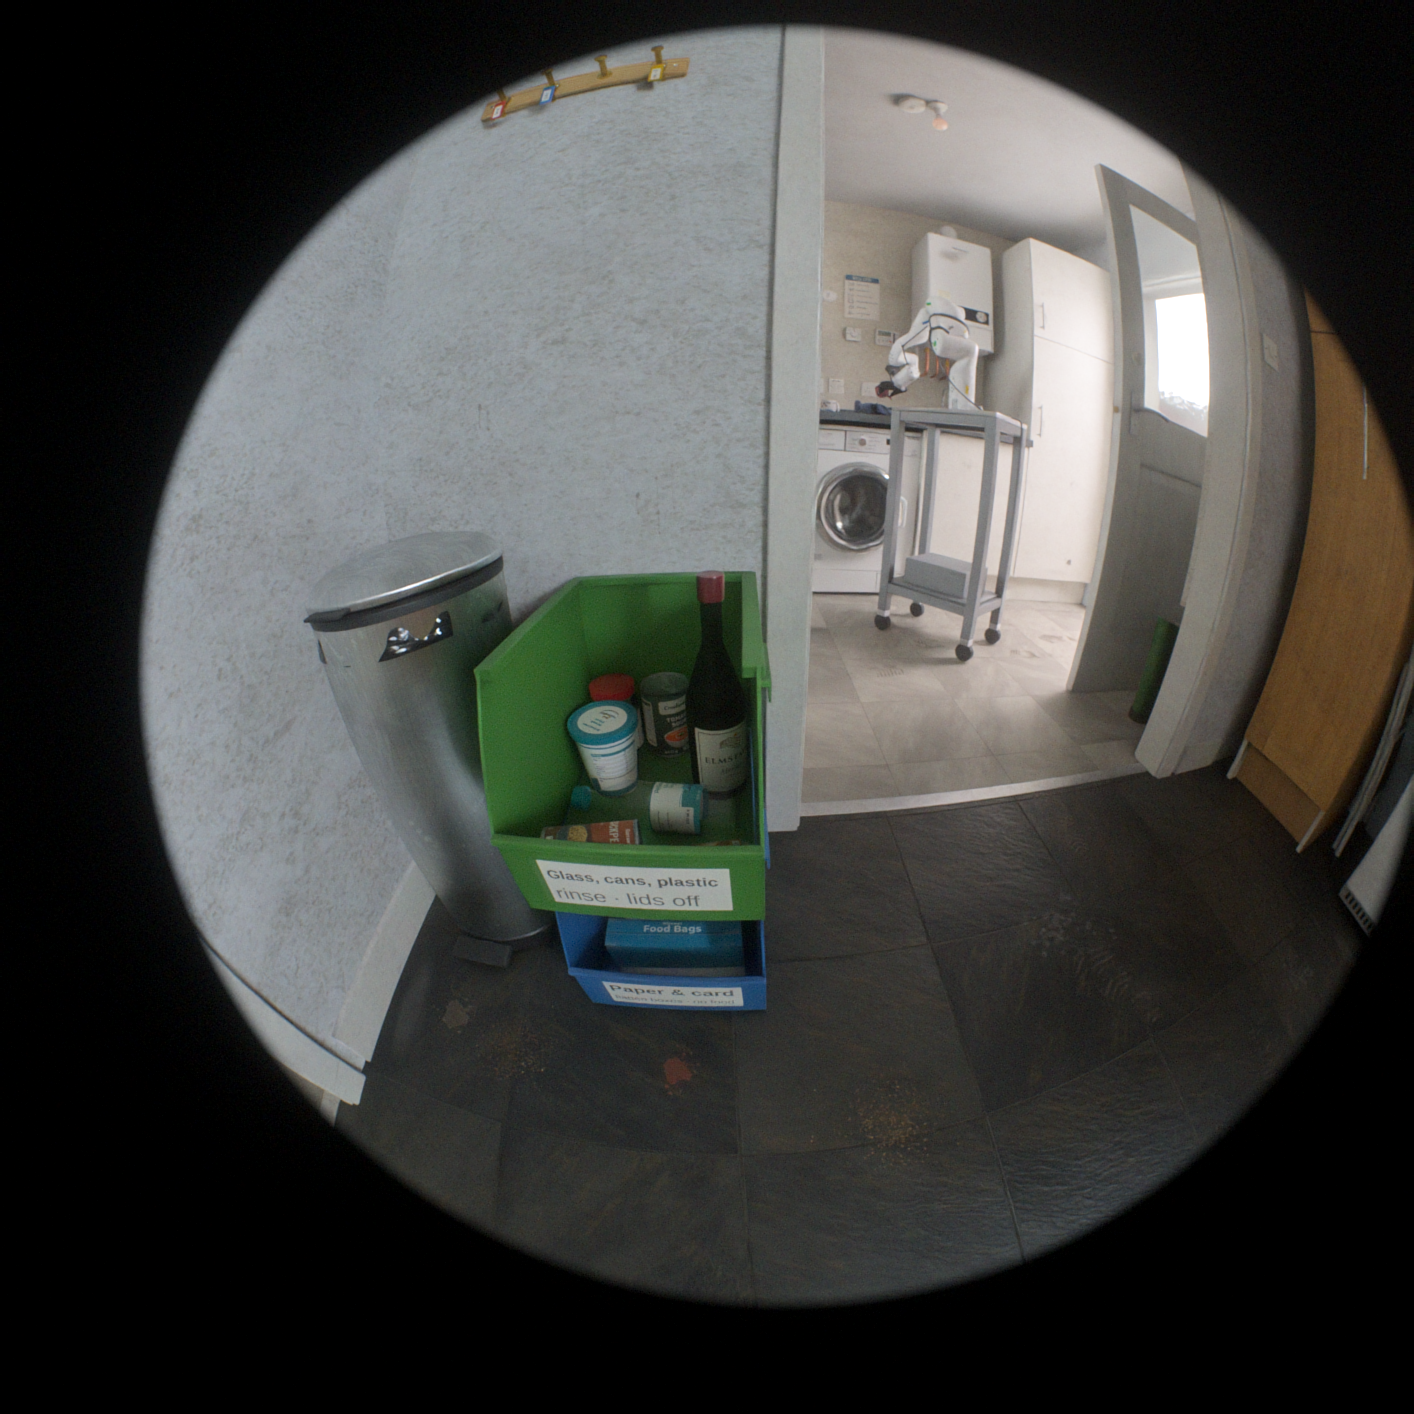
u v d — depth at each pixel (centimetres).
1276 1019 30.2
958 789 104.7
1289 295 37.9
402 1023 40.5
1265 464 63.7
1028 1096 39.2
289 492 34.2
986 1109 38.9
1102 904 69.5
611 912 43.2
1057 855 83.1
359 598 33.9
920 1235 22.0
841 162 133.6
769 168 40.7
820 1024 55.0
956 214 171.6
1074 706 139.7
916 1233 22.5
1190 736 98.6
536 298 47.3
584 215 41.5
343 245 23.4
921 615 214.0
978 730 127.6
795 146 37.7
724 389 57.8
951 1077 44.9
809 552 68.3
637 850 38.2
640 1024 52.9
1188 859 74.5
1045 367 183.0
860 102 81.4
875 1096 43.6
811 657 169.0
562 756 57.8
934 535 222.1
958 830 92.5
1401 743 43.0
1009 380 207.9
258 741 31.1
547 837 44.1
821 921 73.0
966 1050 48.7
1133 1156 23.0
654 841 54.3
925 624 203.4
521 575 66.7
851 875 82.5
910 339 163.2
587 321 50.5
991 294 186.4
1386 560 36.4
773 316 52.3
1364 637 46.8
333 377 36.1
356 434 45.9
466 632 45.1
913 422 161.4
